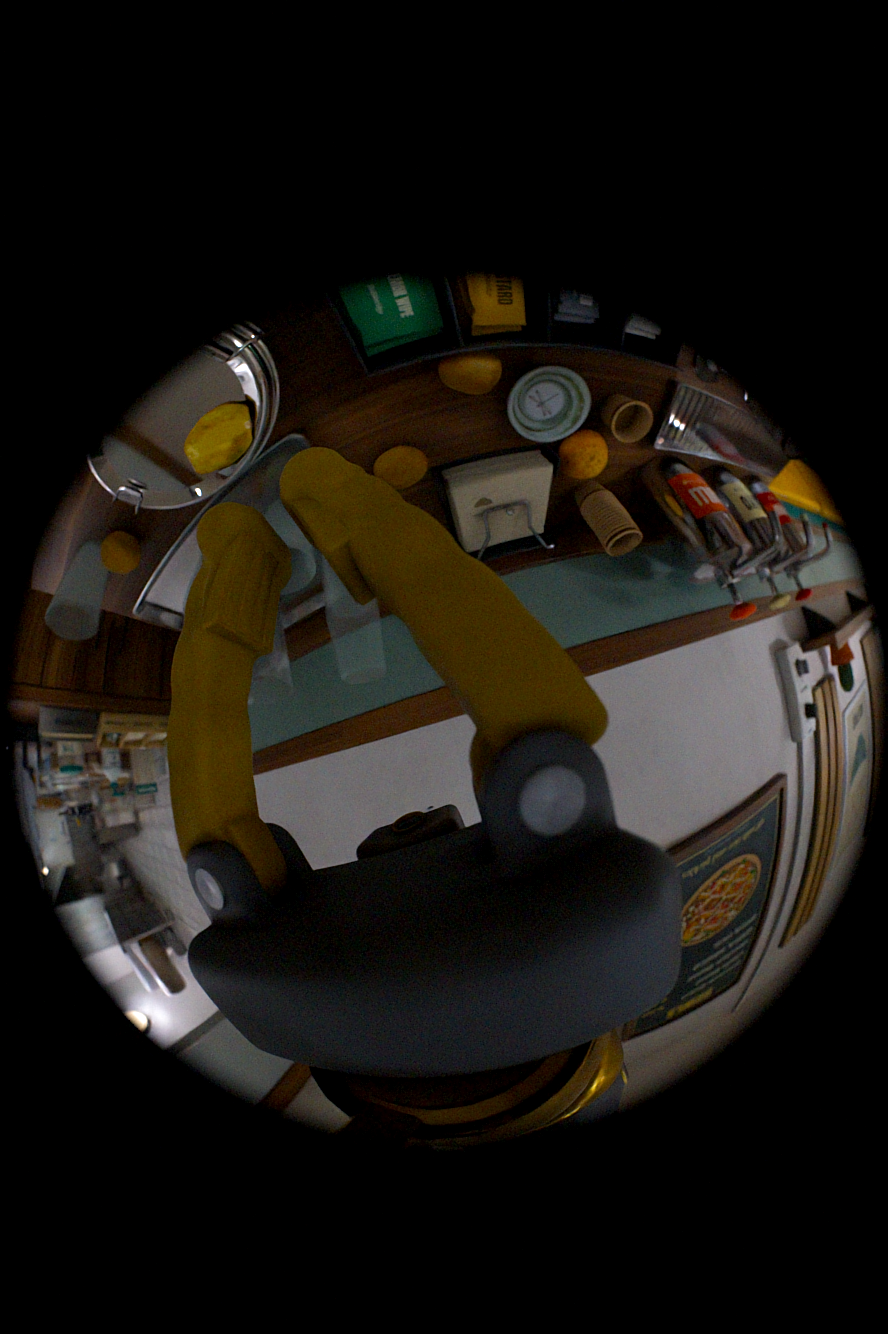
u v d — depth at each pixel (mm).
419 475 190
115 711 303
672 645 310
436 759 385
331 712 428
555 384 101
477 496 229
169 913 680
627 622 335
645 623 327
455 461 205
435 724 388
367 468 191
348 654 428
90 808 518
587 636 348
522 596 372
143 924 494
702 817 282
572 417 137
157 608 212
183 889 588
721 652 289
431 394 119
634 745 324
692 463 161
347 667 427
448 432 167
